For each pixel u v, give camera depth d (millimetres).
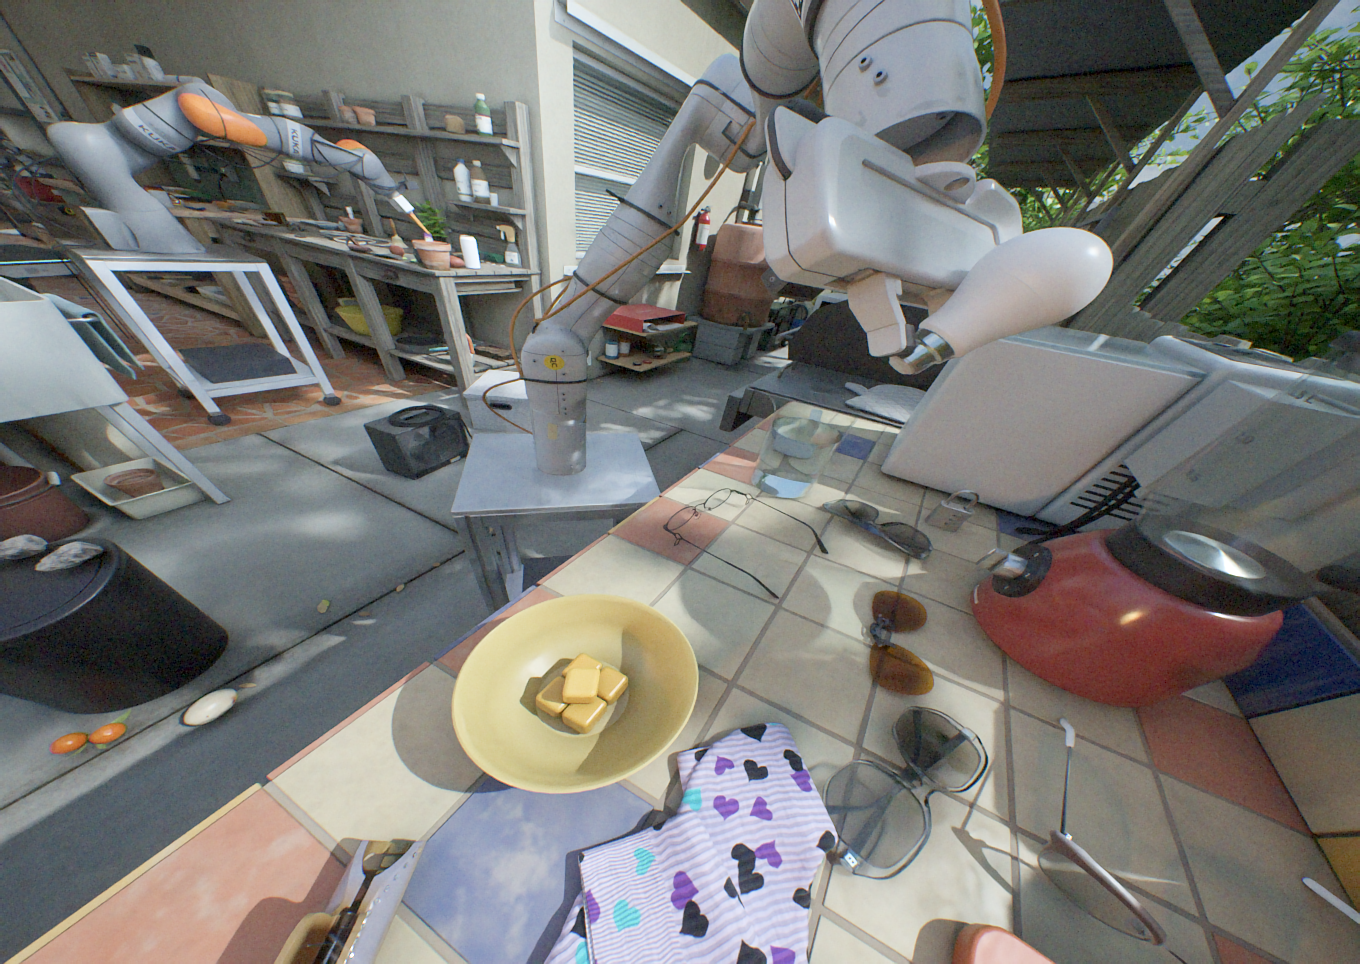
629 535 481
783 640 384
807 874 233
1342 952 246
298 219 2771
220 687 997
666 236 528
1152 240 1463
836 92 219
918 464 638
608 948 201
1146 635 311
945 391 560
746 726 314
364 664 1080
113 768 840
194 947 195
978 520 605
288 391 2304
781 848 241
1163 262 1256
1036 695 368
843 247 176
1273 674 373
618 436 967
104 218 1486
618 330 3012
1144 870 268
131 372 1227
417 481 1763
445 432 1821
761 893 231
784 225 184
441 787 259
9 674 744
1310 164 1044
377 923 194
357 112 2035
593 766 261
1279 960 240
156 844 757
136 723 910
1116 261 1712
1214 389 441
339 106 2053
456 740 282
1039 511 606
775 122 173
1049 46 1834
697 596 416
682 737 301
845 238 175
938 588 470
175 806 804
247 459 1745
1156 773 323
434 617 1222
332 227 2564
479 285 2131
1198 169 1465
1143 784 314
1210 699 388
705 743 300
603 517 770
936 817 278
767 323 3846
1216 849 283
